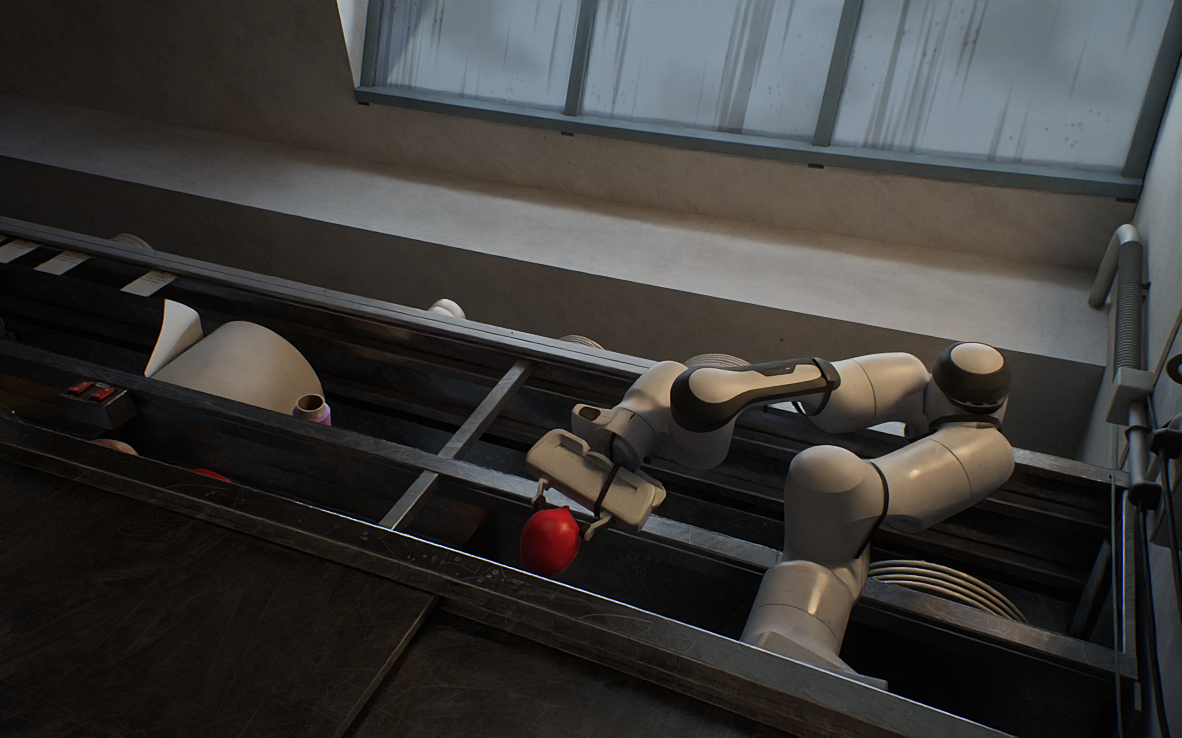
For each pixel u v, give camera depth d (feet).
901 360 4.840
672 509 6.721
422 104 10.667
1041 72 8.564
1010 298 8.479
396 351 7.052
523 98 10.377
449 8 10.616
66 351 8.727
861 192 9.204
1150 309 6.383
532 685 3.257
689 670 3.158
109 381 6.352
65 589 3.612
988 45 8.696
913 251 9.209
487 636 3.427
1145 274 6.933
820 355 8.625
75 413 6.336
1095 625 5.728
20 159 11.692
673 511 6.728
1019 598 5.910
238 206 10.650
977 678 4.826
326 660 3.288
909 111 8.963
